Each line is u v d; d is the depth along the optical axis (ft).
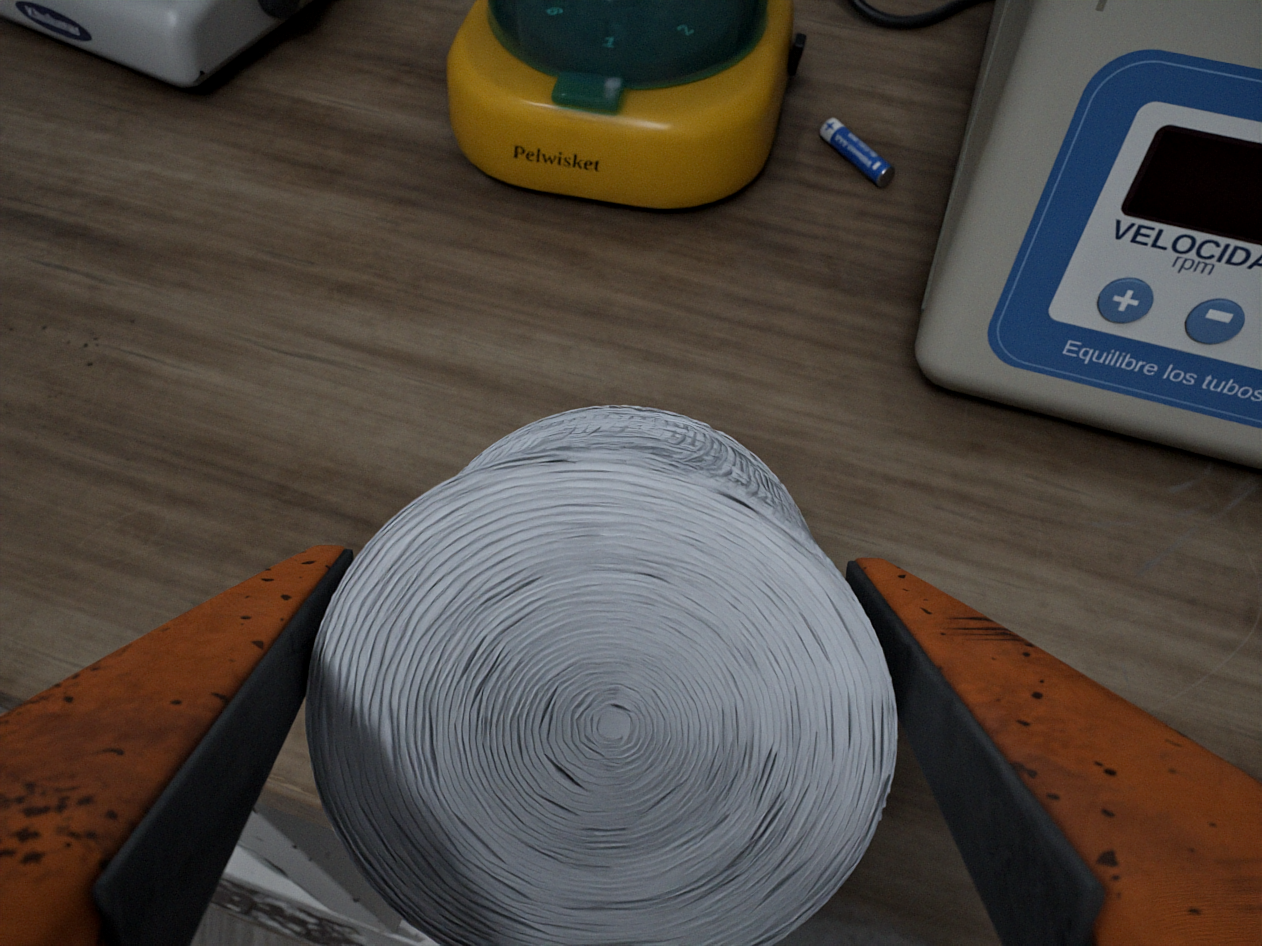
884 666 0.368
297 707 0.361
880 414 1.213
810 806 0.379
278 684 0.338
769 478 0.467
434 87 1.577
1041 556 1.102
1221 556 1.106
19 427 1.178
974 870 0.301
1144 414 1.089
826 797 0.380
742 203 1.431
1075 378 1.085
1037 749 0.291
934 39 1.679
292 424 1.188
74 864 0.224
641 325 1.290
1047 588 1.079
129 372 1.230
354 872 1.864
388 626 0.364
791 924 0.392
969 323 1.082
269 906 3.569
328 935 3.518
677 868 0.387
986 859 0.292
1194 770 0.282
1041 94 0.905
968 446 1.187
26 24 1.583
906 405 1.222
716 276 1.344
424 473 1.151
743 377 1.243
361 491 1.135
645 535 0.357
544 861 0.385
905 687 0.369
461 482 0.353
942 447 1.186
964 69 1.631
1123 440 1.196
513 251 1.365
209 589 1.060
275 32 1.656
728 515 0.354
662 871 0.386
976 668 0.343
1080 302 1.024
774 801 0.381
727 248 1.376
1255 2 0.805
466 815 0.382
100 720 0.284
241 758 0.303
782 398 1.224
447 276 1.335
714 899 0.387
